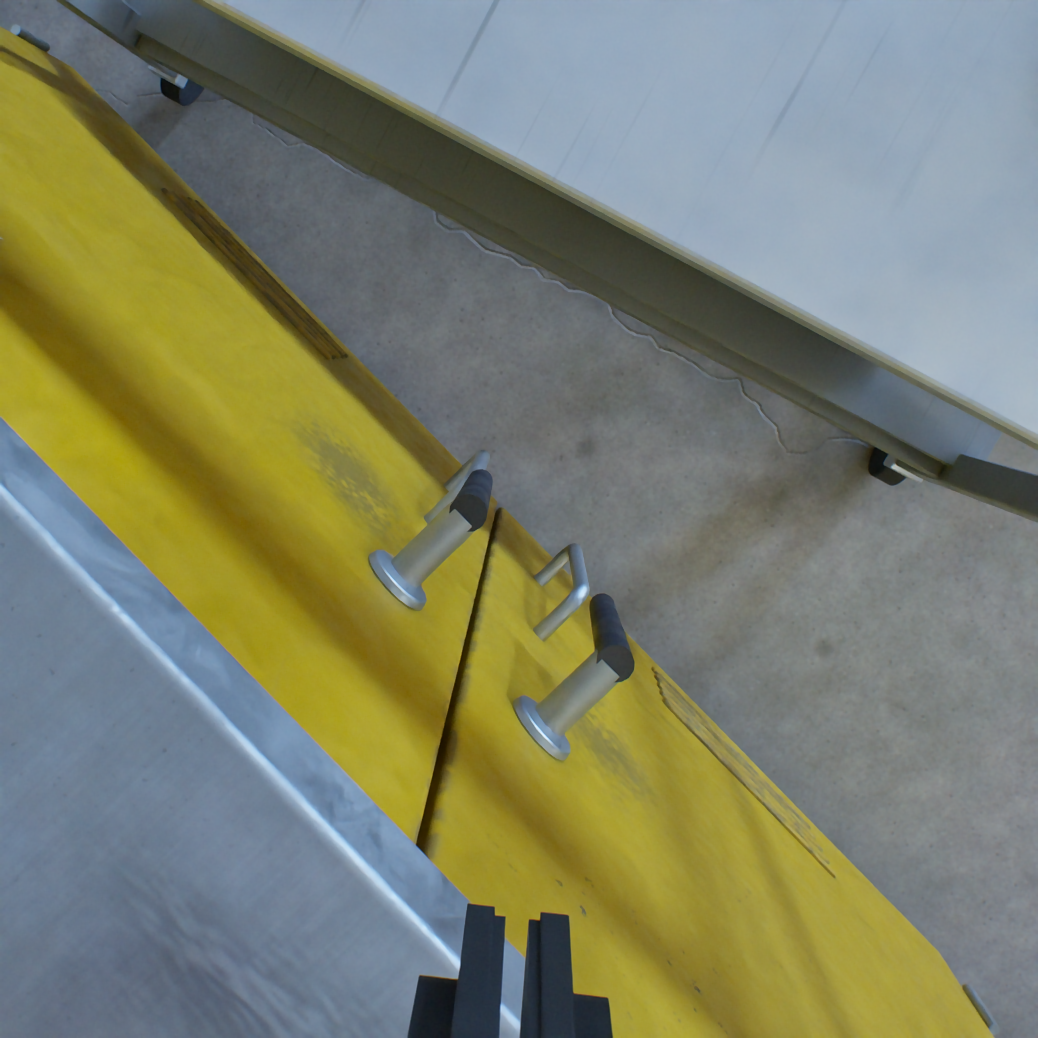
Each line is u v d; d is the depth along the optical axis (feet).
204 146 3.862
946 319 1.268
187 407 1.720
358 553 1.838
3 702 0.903
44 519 0.916
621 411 3.794
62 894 0.905
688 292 3.053
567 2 1.285
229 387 2.012
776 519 3.771
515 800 1.510
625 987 1.309
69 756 0.900
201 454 1.598
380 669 1.491
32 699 0.901
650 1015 1.303
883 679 3.766
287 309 3.145
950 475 3.008
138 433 1.463
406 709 1.452
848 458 3.746
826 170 1.271
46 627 0.898
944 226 1.264
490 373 3.821
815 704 3.786
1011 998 3.778
